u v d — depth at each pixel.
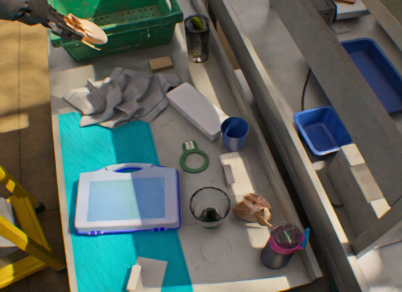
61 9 1.331
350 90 0.644
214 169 1.062
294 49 1.220
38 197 1.891
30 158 2.013
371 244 0.703
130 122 1.149
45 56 2.417
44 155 2.021
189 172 1.058
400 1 0.458
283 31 1.266
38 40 2.502
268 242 0.807
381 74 1.153
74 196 1.024
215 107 1.129
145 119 1.147
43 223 1.817
